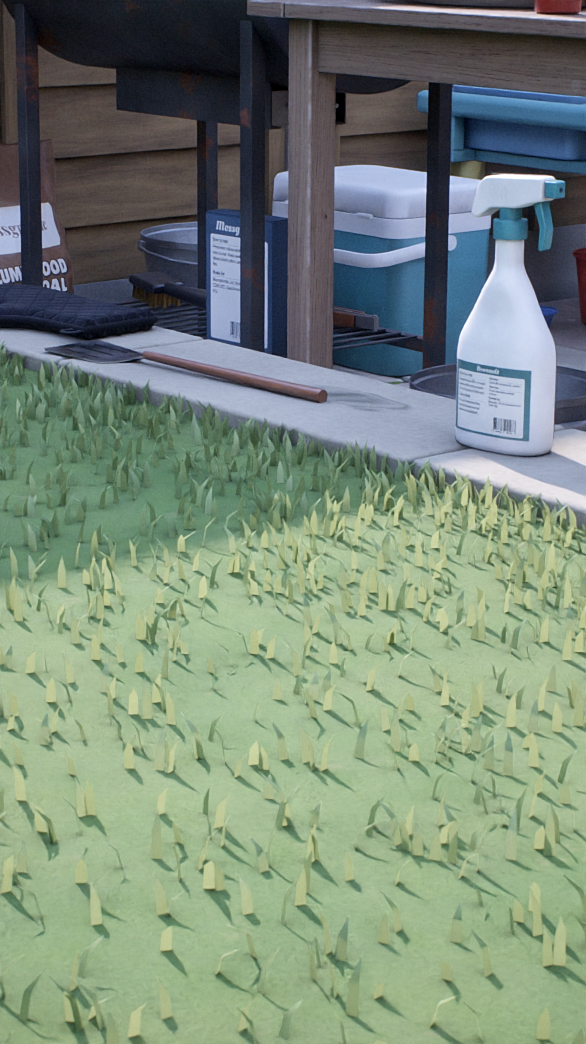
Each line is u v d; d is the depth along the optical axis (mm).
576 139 4331
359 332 3360
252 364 2643
